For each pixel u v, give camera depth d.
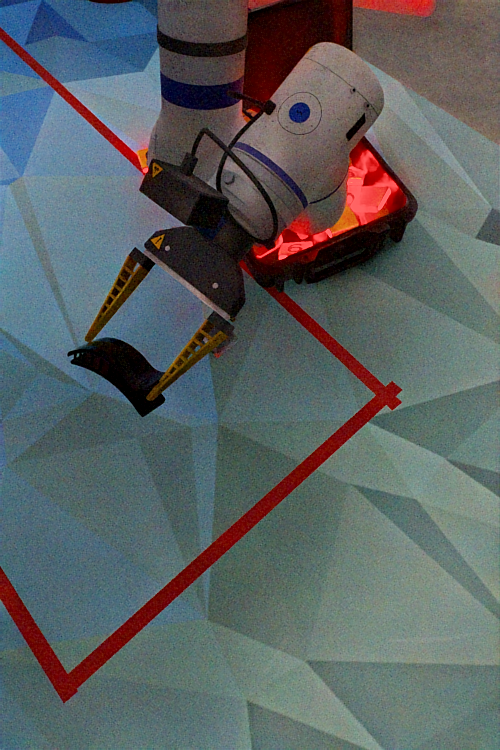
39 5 1.258
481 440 0.771
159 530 0.736
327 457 0.769
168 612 0.692
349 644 0.668
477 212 0.946
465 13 2.317
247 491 0.754
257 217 0.582
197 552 0.722
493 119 2.042
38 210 0.990
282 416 0.799
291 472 0.762
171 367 0.606
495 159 0.997
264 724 0.636
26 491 0.767
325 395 0.810
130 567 0.717
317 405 0.804
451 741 0.621
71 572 0.717
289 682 0.653
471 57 2.196
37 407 0.822
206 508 0.746
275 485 0.756
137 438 0.794
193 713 0.643
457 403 0.796
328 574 0.703
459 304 0.868
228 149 0.512
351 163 0.910
